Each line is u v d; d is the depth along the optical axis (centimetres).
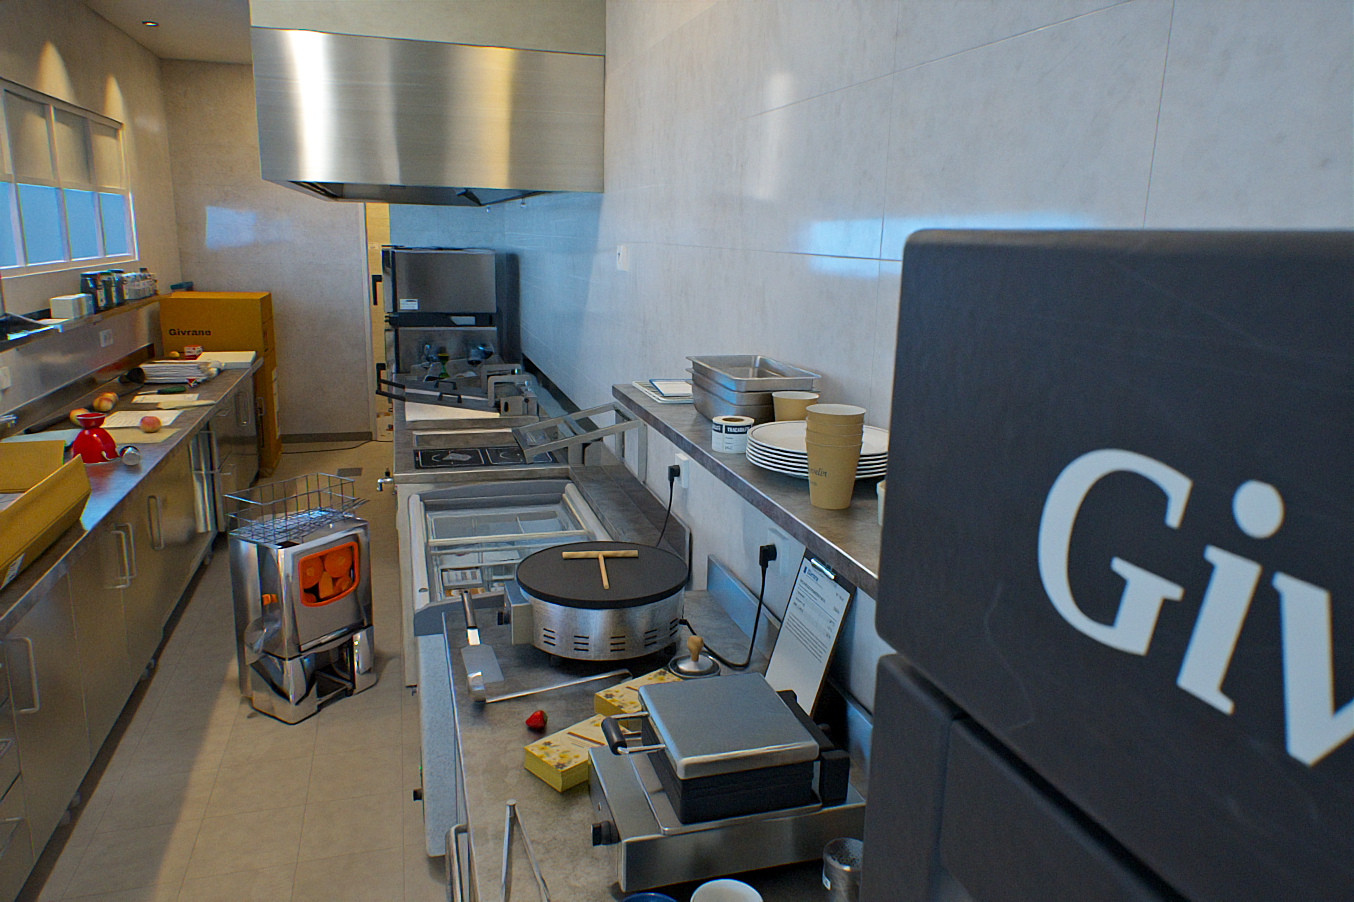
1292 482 17.2
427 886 270.9
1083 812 24.4
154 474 368.9
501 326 649.6
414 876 274.9
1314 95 85.7
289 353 792.1
